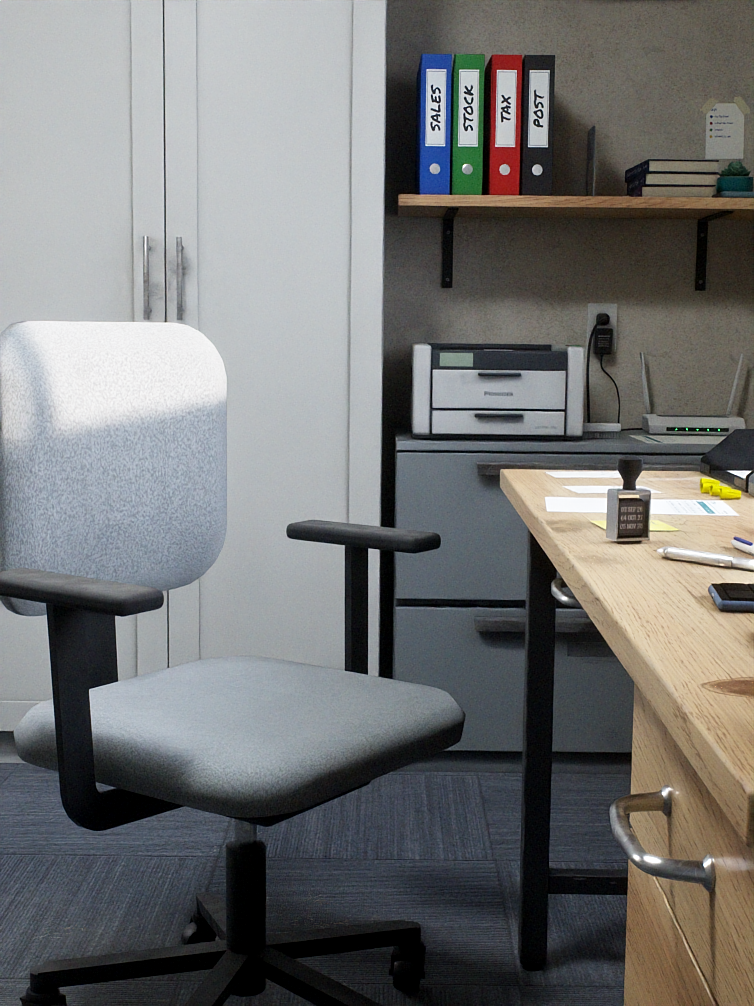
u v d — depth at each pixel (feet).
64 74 9.697
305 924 7.669
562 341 11.372
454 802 9.662
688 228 11.257
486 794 9.834
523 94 10.202
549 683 6.947
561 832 9.109
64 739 5.500
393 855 8.683
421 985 6.974
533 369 9.993
